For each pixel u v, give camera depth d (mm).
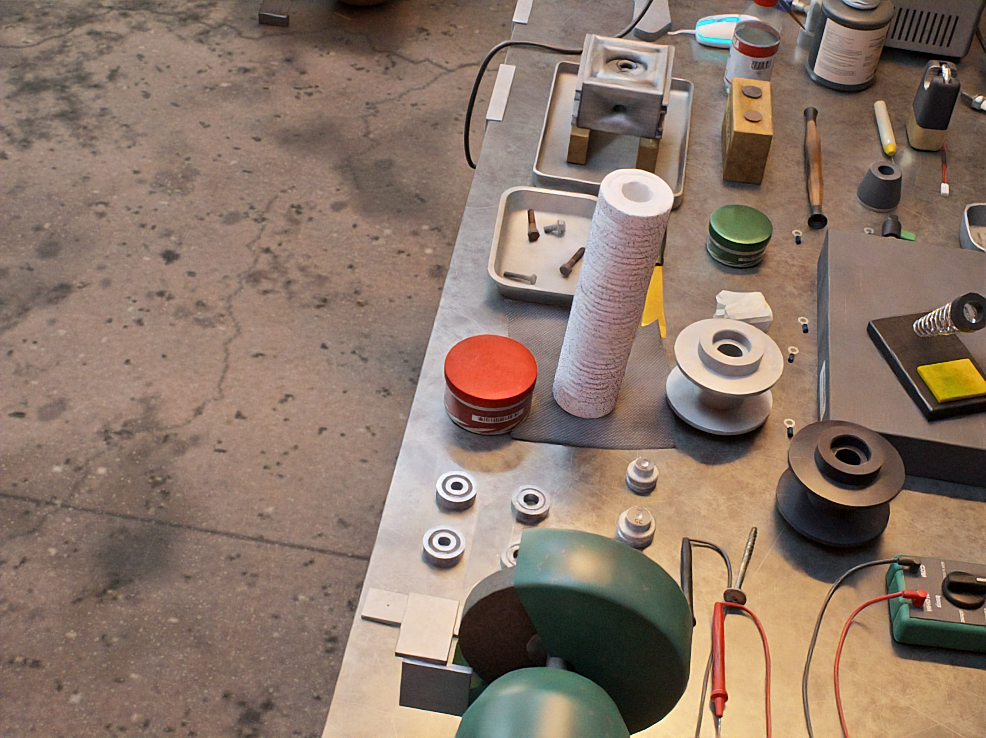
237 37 3553
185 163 3193
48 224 3017
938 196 1784
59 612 2356
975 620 1292
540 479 1414
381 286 2963
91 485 2544
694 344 1459
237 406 2702
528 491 1388
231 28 3578
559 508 1391
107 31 3527
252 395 2724
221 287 2924
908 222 1743
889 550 1386
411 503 1381
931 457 1435
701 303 1612
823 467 1348
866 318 1539
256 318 2869
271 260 2993
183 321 2848
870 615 1331
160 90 3375
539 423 1461
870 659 1297
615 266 1336
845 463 1342
